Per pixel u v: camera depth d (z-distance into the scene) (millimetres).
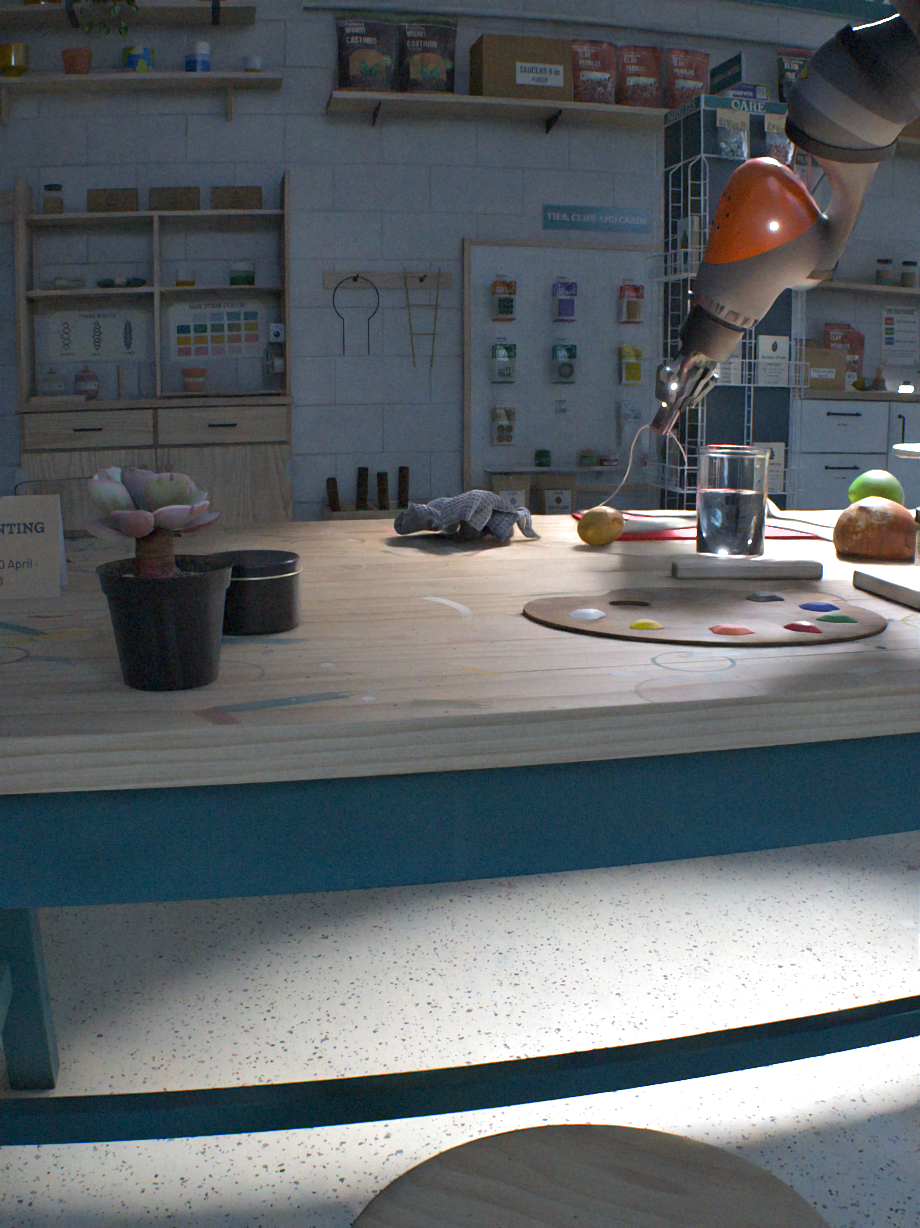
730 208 1357
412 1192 689
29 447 4323
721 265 1386
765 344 2848
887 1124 1423
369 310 4812
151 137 4488
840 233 1359
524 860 774
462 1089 1228
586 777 770
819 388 4742
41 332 4560
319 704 701
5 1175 1316
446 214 4792
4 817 698
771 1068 1574
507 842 769
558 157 4833
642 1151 729
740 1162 713
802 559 1240
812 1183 1317
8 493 4663
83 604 999
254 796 728
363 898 2147
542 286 4909
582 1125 762
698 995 1786
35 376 4588
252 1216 1275
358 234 4738
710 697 714
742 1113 1472
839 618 909
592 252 4920
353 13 4400
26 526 1029
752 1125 1444
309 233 4697
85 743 640
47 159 4421
